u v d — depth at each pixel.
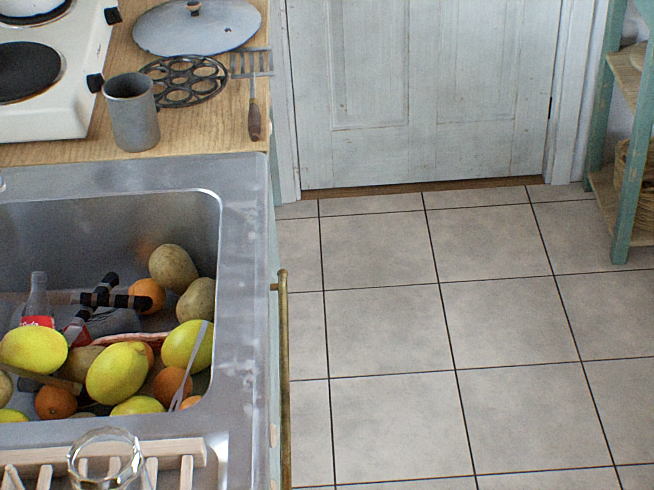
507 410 2.282
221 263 1.389
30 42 1.718
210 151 1.592
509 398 2.308
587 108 2.743
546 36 2.630
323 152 2.836
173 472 1.133
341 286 2.617
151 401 1.343
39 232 1.556
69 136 1.609
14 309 1.599
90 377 1.343
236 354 1.258
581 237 2.722
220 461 1.140
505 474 2.151
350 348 2.449
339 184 2.914
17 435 1.175
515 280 2.606
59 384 1.381
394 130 2.800
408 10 2.564
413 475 2.159
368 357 2.424
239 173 1.545
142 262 1.601
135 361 1.345
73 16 1.806
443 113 2.787
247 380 1.224
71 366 1.401
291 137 2.755
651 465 2.152
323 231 2.789
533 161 2.895
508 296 2.562
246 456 1.138
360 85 2.701
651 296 2.539
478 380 2.353
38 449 1.126
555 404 2.289
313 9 2.544
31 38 1.751
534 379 2.348
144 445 1.124
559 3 2.569
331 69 2.675
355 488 2.140
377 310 2.544
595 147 2.763
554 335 2.452
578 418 2.256
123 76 1.585
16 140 1.609
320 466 2.187
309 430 2.263
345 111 2.756
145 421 1.183
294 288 2.619
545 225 2.767
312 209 2.865
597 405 2.282
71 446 1.128
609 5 2.505
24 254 1.579
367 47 2.627
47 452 1.122
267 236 1.431
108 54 1.838
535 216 2.801
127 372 1.335
